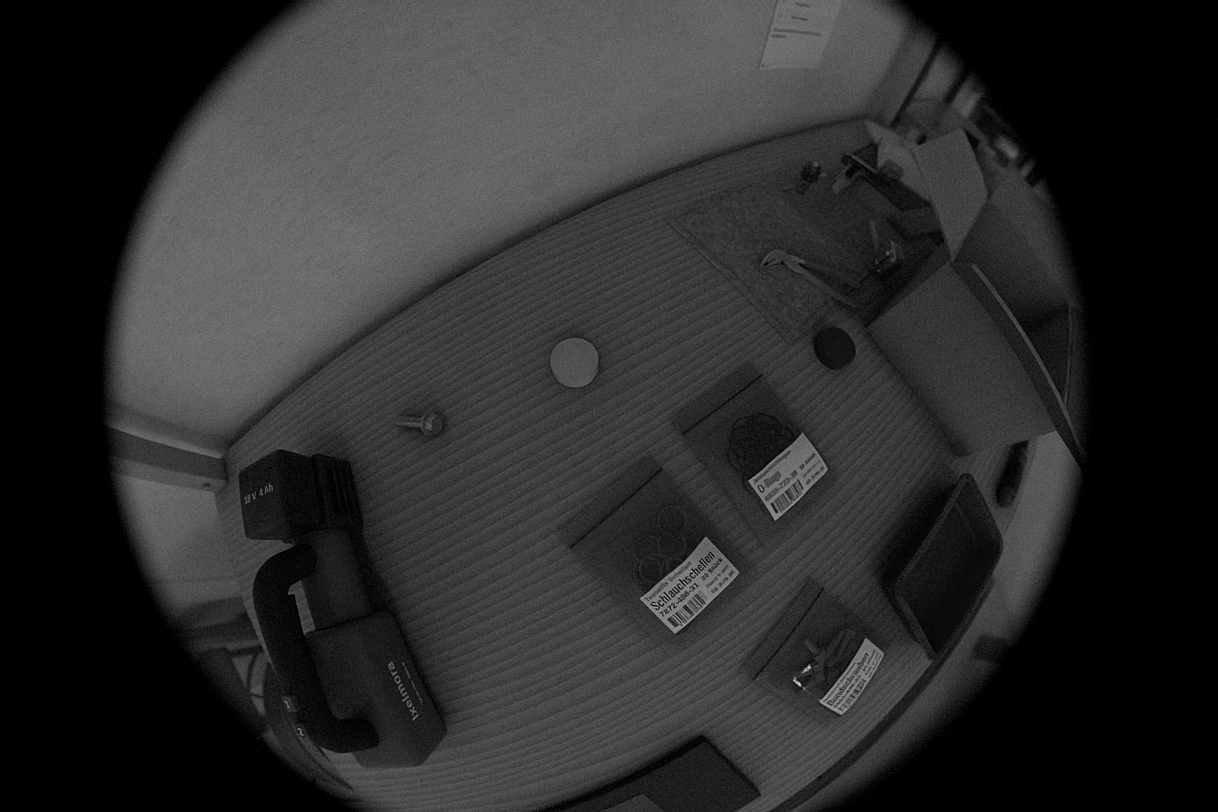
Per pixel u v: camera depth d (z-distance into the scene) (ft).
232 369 0.956
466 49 0.677
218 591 2.023
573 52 0.849
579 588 0.945
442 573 0.958
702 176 1.571
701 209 1.460
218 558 1.692
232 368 0.953
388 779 0.632
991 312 0.630
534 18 0.680
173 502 1.033
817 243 1.395
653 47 0.951
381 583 0.938
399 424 1.105
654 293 1.303
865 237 1.426
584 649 0.875
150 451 0.656
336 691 0.593
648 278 1.329
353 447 1.106
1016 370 0.655
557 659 0.863
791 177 1.579
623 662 0.857
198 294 0.663
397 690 0.675
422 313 1.299
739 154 1.661
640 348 1.221
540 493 1.051
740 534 0.988
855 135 1.874
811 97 1.633
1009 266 1.006
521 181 1.242
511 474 1.073
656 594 0.864
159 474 0.688
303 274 0.941
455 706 0.790
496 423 1.134
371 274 1.155
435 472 1.076
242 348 0.938
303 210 0.774
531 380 1.186
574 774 0.699
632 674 0.842
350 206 0.882
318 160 0.689
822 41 1.167
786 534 0.979
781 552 0.960
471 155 1.014
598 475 1.068
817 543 0.961
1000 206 0.909
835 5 0.916
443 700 0.796
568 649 0.876
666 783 0.649
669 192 1.520
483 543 0.995
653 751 0.731
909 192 1.628
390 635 0.805
